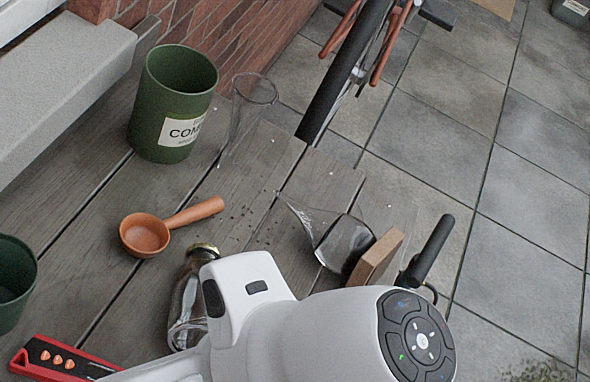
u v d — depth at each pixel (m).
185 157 1.025
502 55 3.379
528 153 2.913
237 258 0.578
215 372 0.552
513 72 3.307
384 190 1.132
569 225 2.690
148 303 0.857
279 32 2.490
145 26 1.077
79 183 0.939
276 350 0.505
